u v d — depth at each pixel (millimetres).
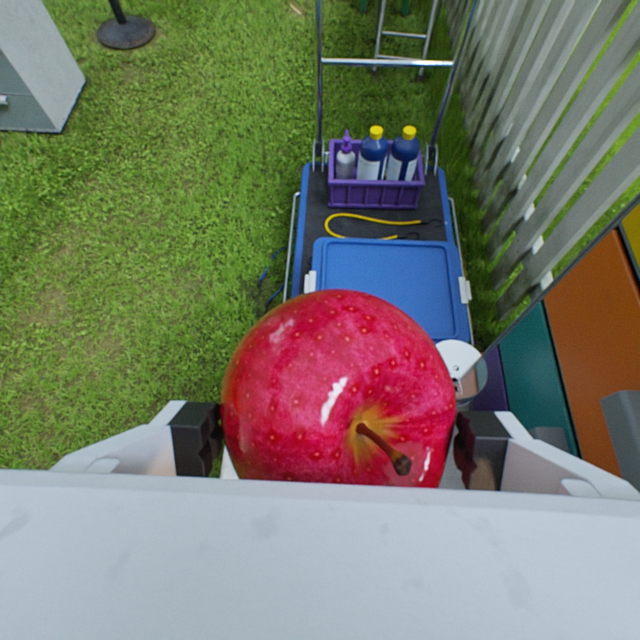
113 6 2008
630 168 750
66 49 1805
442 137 1722
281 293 1405
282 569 53
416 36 1990
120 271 1451
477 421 108
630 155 752
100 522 61
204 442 109
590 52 889
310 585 51
